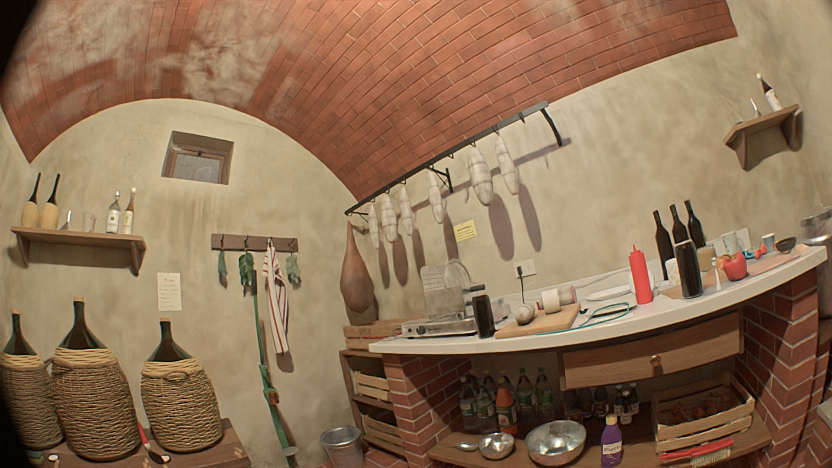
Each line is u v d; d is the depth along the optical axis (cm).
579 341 63.3
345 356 170.3
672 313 48.1
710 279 54.5
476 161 119.8
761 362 37.9
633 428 73.7
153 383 53.1
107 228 61.5
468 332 95.9
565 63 111.7
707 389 66.8
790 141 39.4
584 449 75.2
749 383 43.6
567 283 120.0
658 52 85.2
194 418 60.2
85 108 42.4
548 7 92.9
